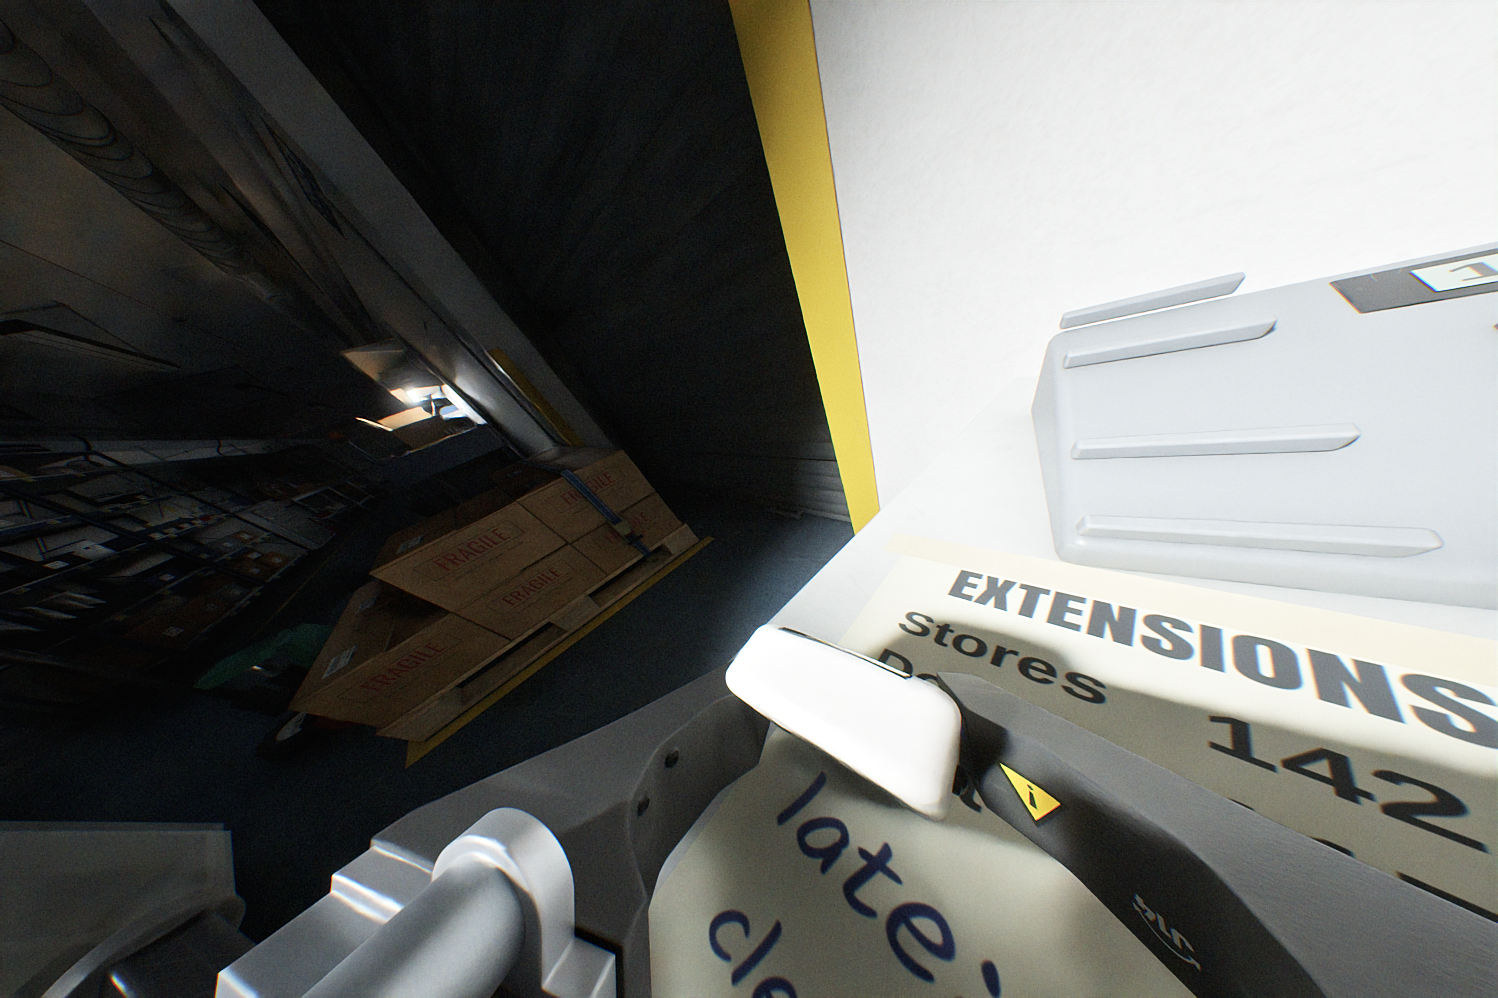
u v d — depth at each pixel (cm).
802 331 75.4
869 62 23.6
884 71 23.5
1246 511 10.5
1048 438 17.0
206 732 135.9
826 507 121.4
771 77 26.9
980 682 8.1
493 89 80.0
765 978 7.1
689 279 84.8
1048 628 11.3
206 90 98.8
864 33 22.8
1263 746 7.7
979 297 29.5
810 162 29.4
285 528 385.5
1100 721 8.9
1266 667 8.8
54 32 127.8
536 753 79.4
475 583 90.3
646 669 90.4
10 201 176.4
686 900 8.5
